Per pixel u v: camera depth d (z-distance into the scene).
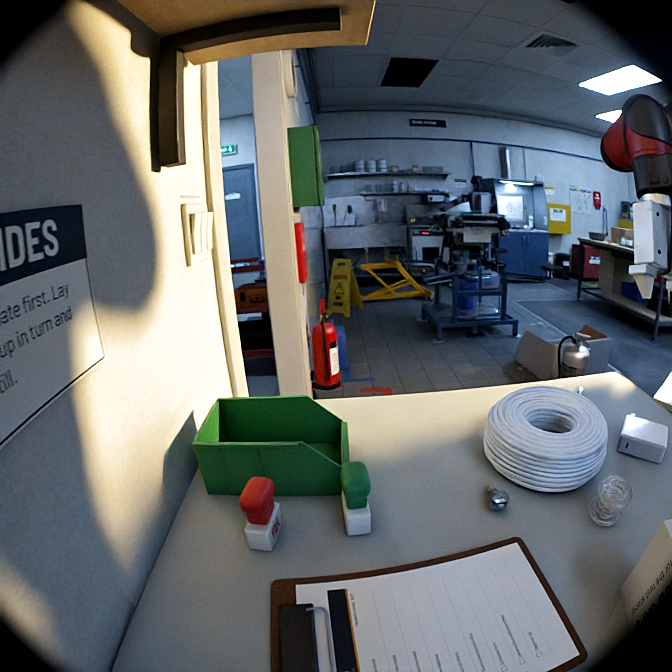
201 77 0.502
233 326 0.676
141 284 0.366
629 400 0.498
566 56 2.399
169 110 0.358
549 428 0.446
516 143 5.337
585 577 0.234
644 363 2.436
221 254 0.617
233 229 6.045
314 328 2.236
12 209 0.172
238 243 6.117
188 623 0.244
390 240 5.373
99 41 0.221
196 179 0.524
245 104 4.781
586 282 5.524
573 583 0.233
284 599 0.273
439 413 0.558
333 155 5.589
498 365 2.767
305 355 2.096
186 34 0.323
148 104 0.346
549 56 2.529
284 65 1.557
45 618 0.145
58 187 0.219
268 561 0.320
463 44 2.717
